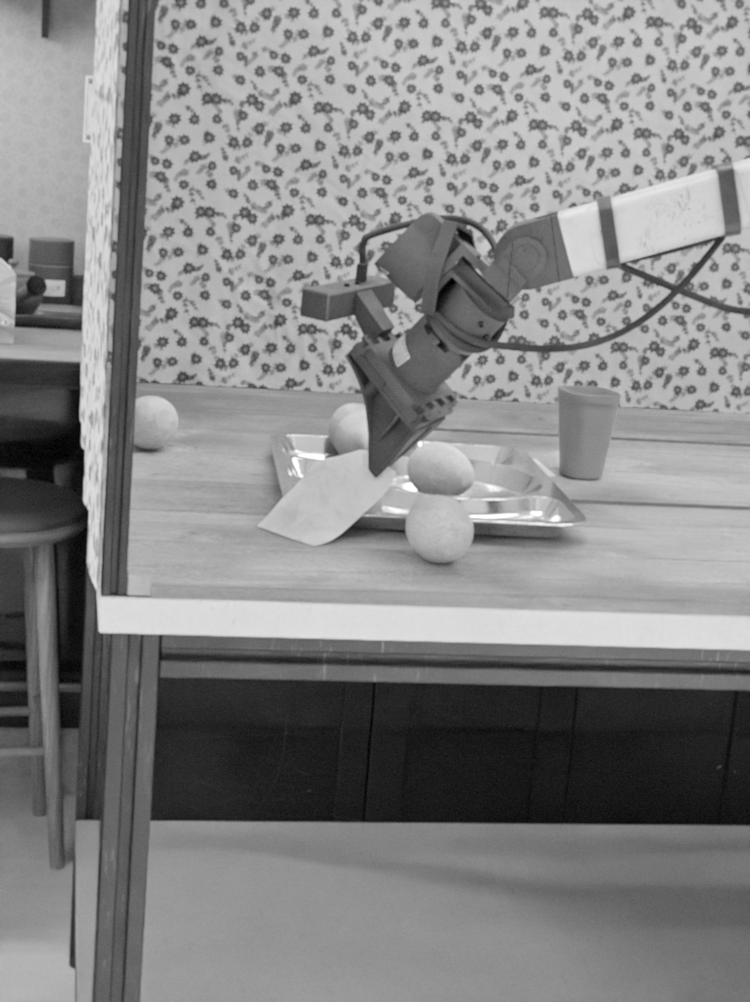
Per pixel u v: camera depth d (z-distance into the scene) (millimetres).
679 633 1510
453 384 2517
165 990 2065
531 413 2451
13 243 2981
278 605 1446
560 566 1631
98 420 1455
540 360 2531
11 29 2973
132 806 1480
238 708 2735
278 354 2474
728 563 1694
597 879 2461
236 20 2360
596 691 2823
